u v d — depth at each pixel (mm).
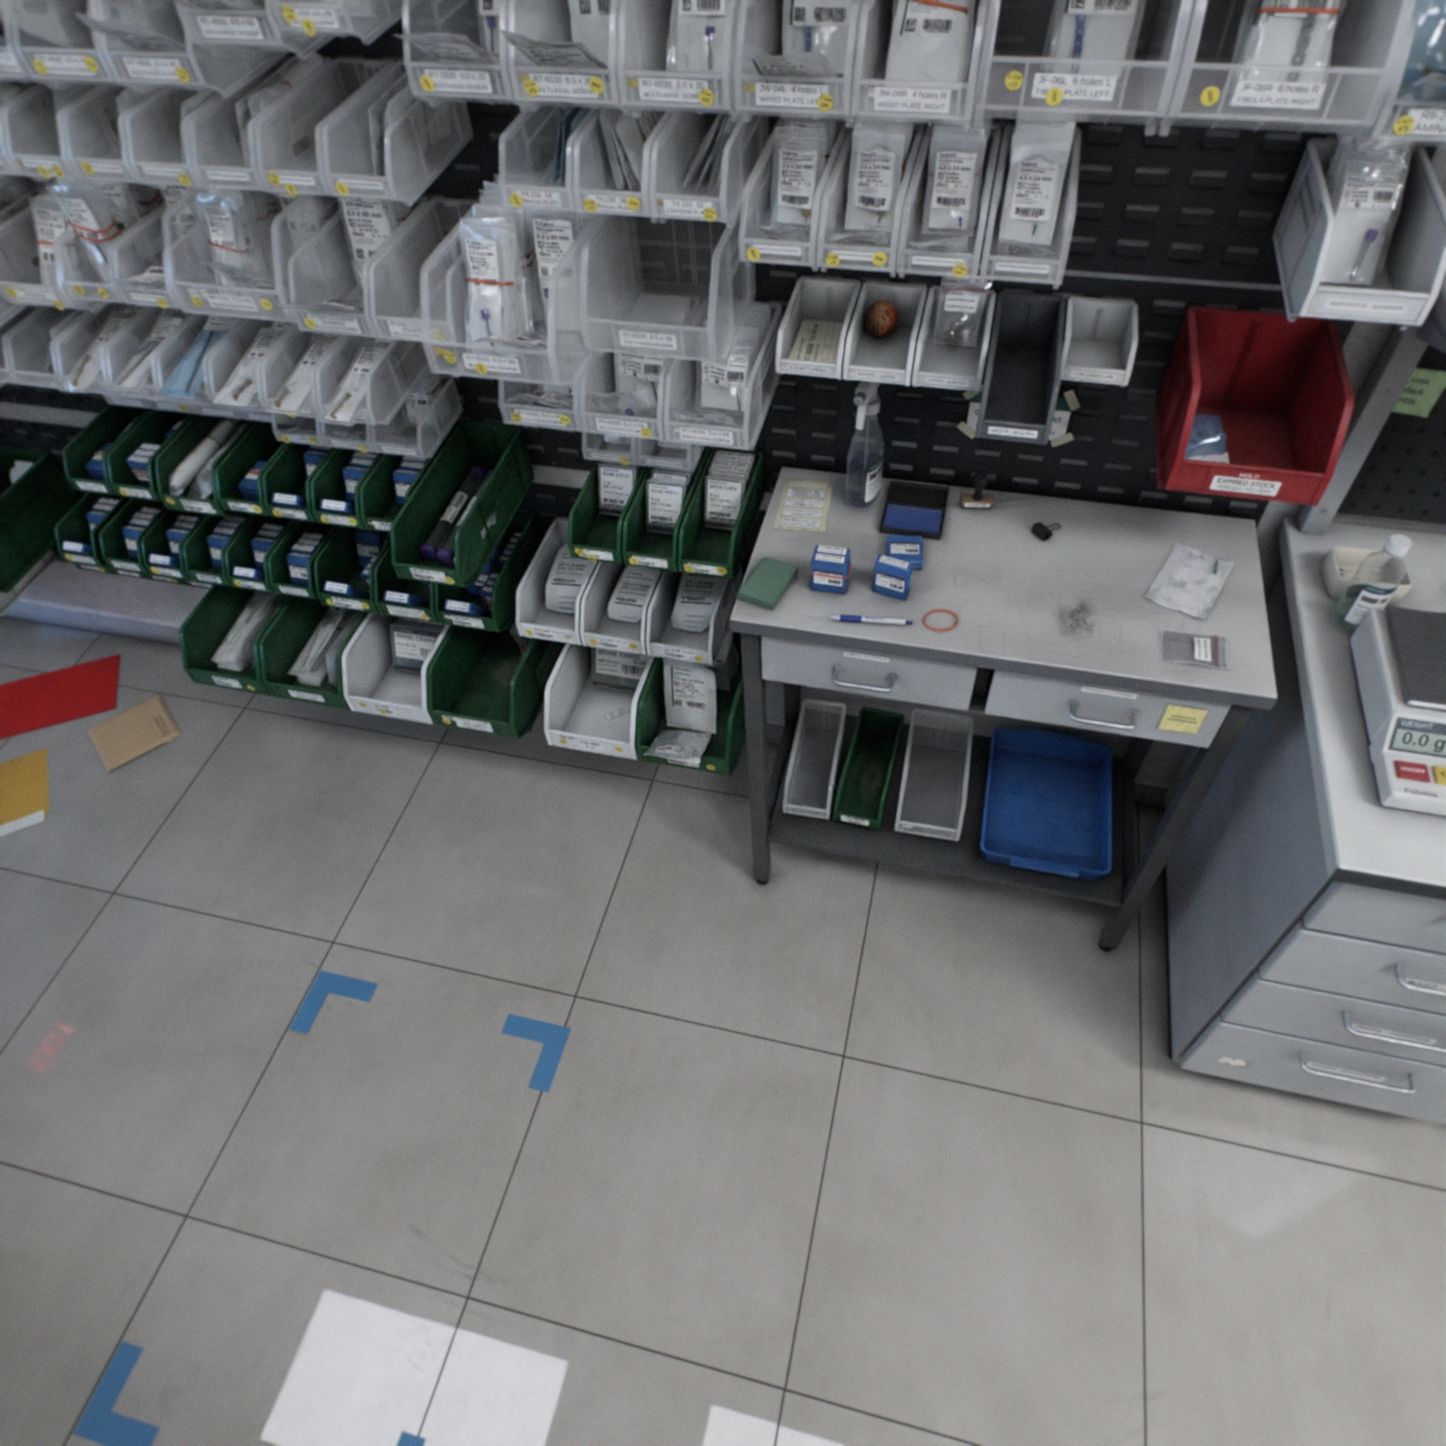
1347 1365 1727
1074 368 1493
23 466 2451
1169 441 1523
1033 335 1599
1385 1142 1951
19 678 2926
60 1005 2264
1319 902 1439
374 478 1943
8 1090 2144
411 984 2257
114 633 3018
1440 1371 1715
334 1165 2015
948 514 1797
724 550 1883
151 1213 1973
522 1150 2017
